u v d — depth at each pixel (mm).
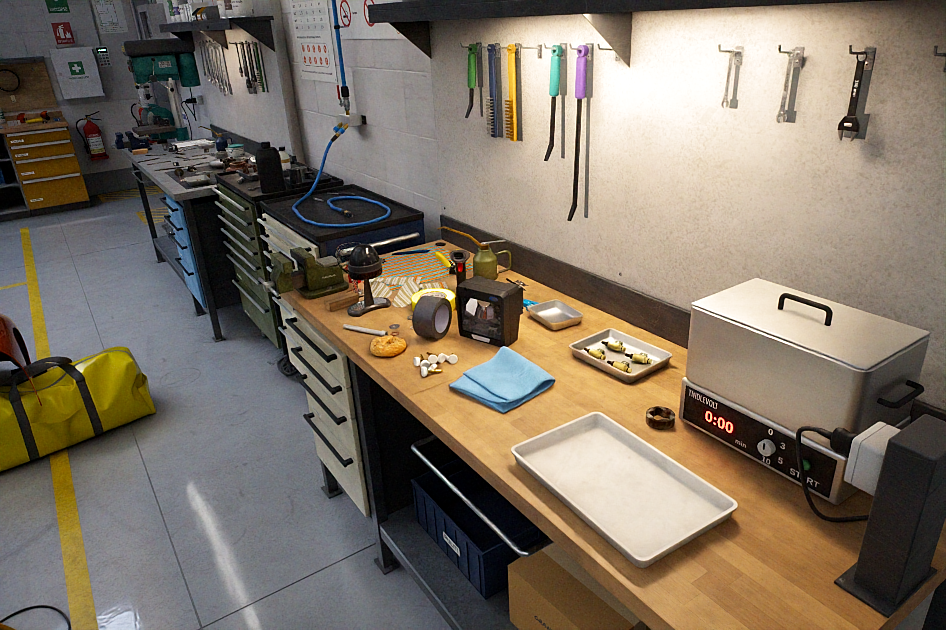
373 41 2820
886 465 885
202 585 2218
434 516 2003
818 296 1340
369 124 3078
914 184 1136
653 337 1736
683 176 1539
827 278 1313
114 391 3028
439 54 2255
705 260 1552
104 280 5008
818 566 1014
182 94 6293
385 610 2085
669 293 1675
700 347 1266
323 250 2450
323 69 3332
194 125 6222
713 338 1233
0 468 2815
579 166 1825
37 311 4509
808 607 947
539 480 1217
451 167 2391
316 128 3643
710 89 1417
